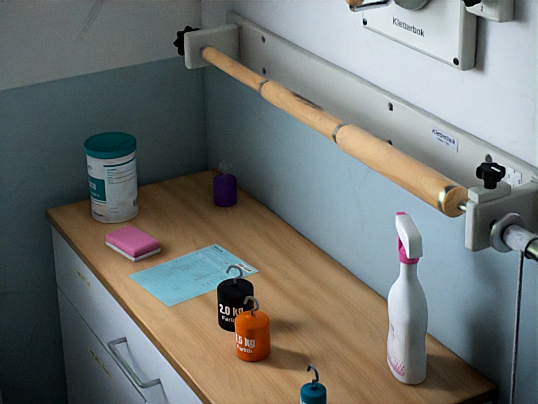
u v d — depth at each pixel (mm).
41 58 2463
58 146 2546
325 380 1890
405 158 1778
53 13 2446
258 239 2362
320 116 1973
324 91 2150
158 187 2610
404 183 1753
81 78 2524
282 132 2377
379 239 2113
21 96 2467
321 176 2264
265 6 2339
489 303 1847
